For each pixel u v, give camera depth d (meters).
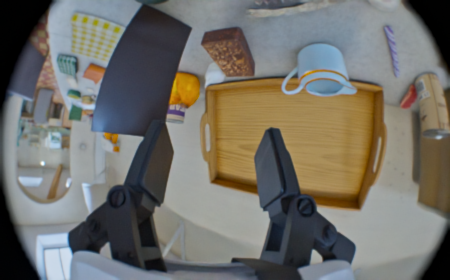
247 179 0.413
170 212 0.602
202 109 0.528
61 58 0.102
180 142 0.577
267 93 0.330
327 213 0.303
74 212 1.343
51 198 1.056
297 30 0.135
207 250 0.488
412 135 0.168
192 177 0.535
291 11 0.098
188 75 0.301
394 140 0.210
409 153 0.175
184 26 0.144
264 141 0.078
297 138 0.319
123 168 0.927
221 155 0.441
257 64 0.251
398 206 0.180
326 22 0.101
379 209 0.219
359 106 0.223
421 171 0.117
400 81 0.114
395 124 0.207
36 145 1.622
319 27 0.115
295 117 0.310
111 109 0.106
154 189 0.058
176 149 0.588
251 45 0.193
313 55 0.147
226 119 0.405
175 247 0.590
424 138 0.110
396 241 0.150
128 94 0.117
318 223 0.050
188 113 0.564
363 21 0.066
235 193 0.443
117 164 1.019
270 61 0.232
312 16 0.100
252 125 0.370
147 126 0.141
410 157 0.172
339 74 0.135
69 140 3.152
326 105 0.266
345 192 0.275
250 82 0.306
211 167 0.429
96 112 0.094
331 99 0.256
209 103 0.387
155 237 0.054
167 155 0.077
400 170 0.193
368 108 0.211
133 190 0.050
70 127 2.888
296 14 0.106
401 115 0.192
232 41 0.156
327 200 0.293
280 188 0.054
